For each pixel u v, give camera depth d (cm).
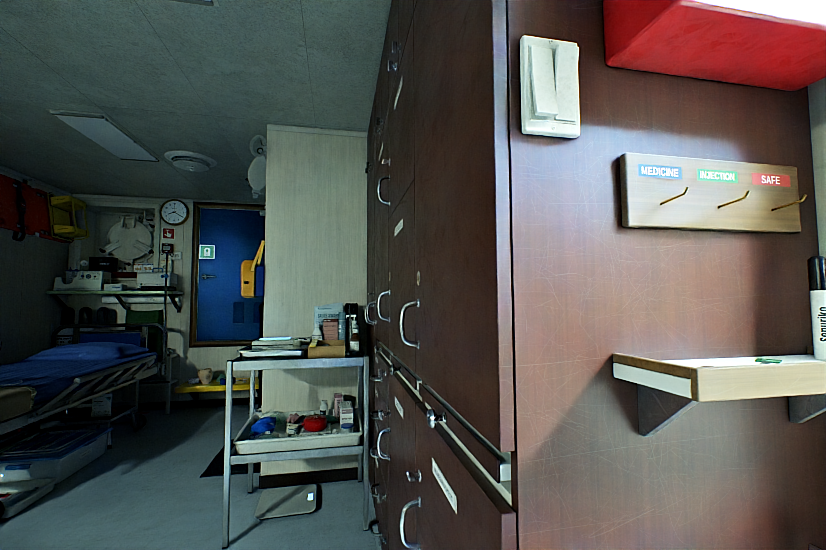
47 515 194.9
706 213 49.6
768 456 50.8
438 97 71.6
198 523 187.2
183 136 251.6
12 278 313.4
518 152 46.1
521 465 43.8
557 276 46.1
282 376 227.8
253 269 224.2
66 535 178.1
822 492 52.3
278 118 227.5
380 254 166.0
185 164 286.6
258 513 191.6
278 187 233.9
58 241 351.1
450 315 63.0
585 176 47.7
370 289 214.4
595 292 47.0
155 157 287.0
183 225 401.5
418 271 87.5
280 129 235.6
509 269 45.1
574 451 45.2
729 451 49.6
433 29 75.8
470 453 58.9
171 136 251.5
